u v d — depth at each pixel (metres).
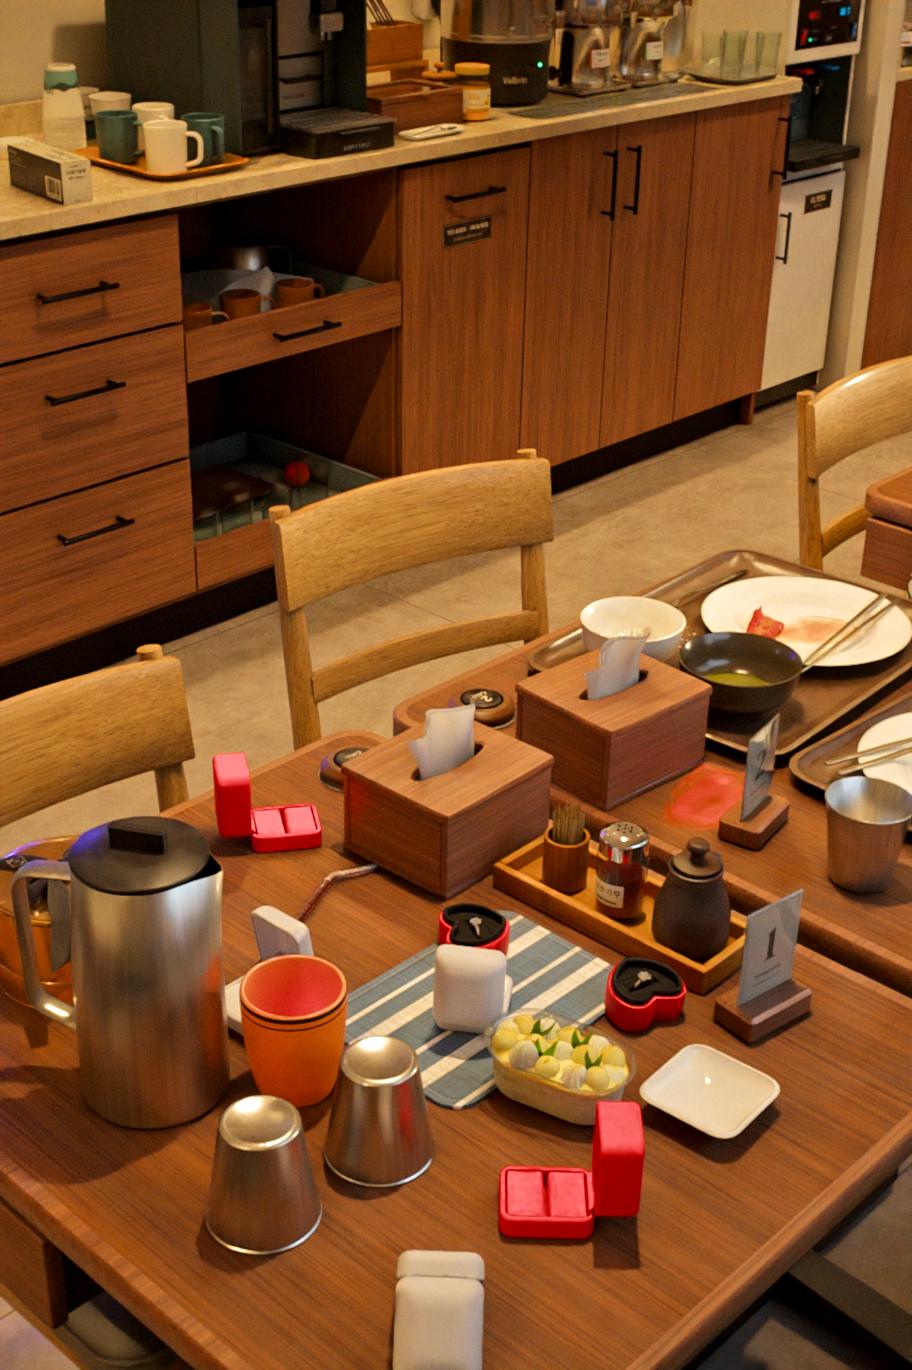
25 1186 1.167
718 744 1.713
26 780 1.652
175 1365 1.472
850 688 1.815
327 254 3.715
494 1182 1.179
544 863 1.470
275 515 2.049
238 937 1.420
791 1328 2.007
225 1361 1.042
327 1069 1.228
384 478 3.779
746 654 1.800
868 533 2.327
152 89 3.416
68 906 1.304
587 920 1.424
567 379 4.095
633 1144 1.103
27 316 2.979
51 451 3.109
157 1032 1.178
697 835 1.567
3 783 1.635
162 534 3.359
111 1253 1.116
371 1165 1.168
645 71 4.165
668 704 1.608
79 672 3.390
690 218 4.231
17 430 3.042
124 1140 1.208
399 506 2.153
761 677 1.789
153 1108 1.206
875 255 4.858
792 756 1.695
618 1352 1.054
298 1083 1.222
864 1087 1.271
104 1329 1.410
